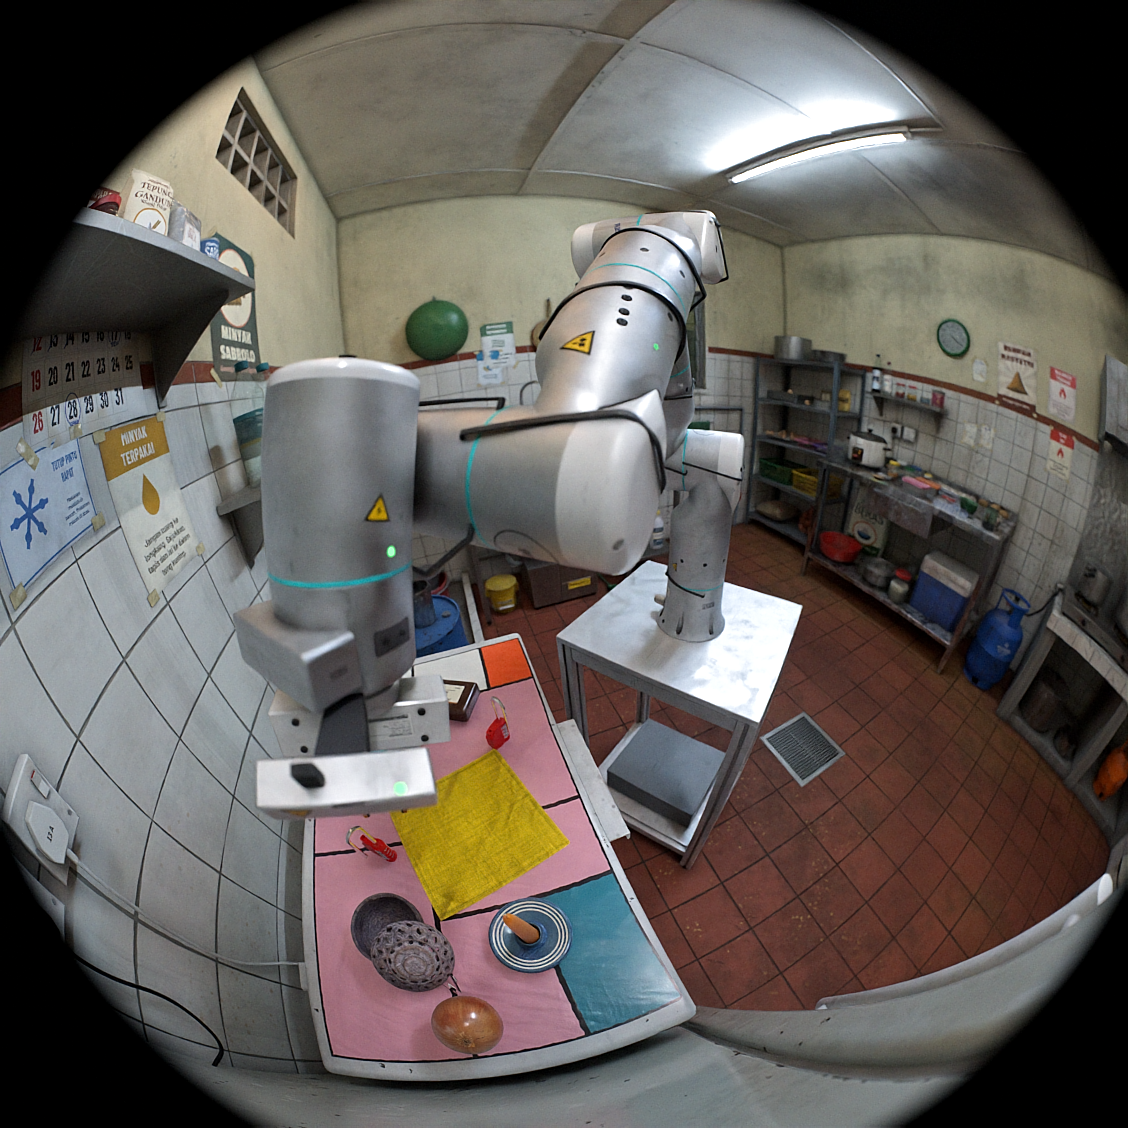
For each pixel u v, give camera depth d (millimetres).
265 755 549
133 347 214
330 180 822
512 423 198
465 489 212
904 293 1425
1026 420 977
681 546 720
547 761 571
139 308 163
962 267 888
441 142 825
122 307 126
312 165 636
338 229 1282
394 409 173
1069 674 888
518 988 276
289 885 430
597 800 525
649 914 920
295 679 161
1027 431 997
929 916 591
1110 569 552
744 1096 51
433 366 1980
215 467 538
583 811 492
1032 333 662
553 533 201
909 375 1712
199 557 473
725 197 1484
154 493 341
